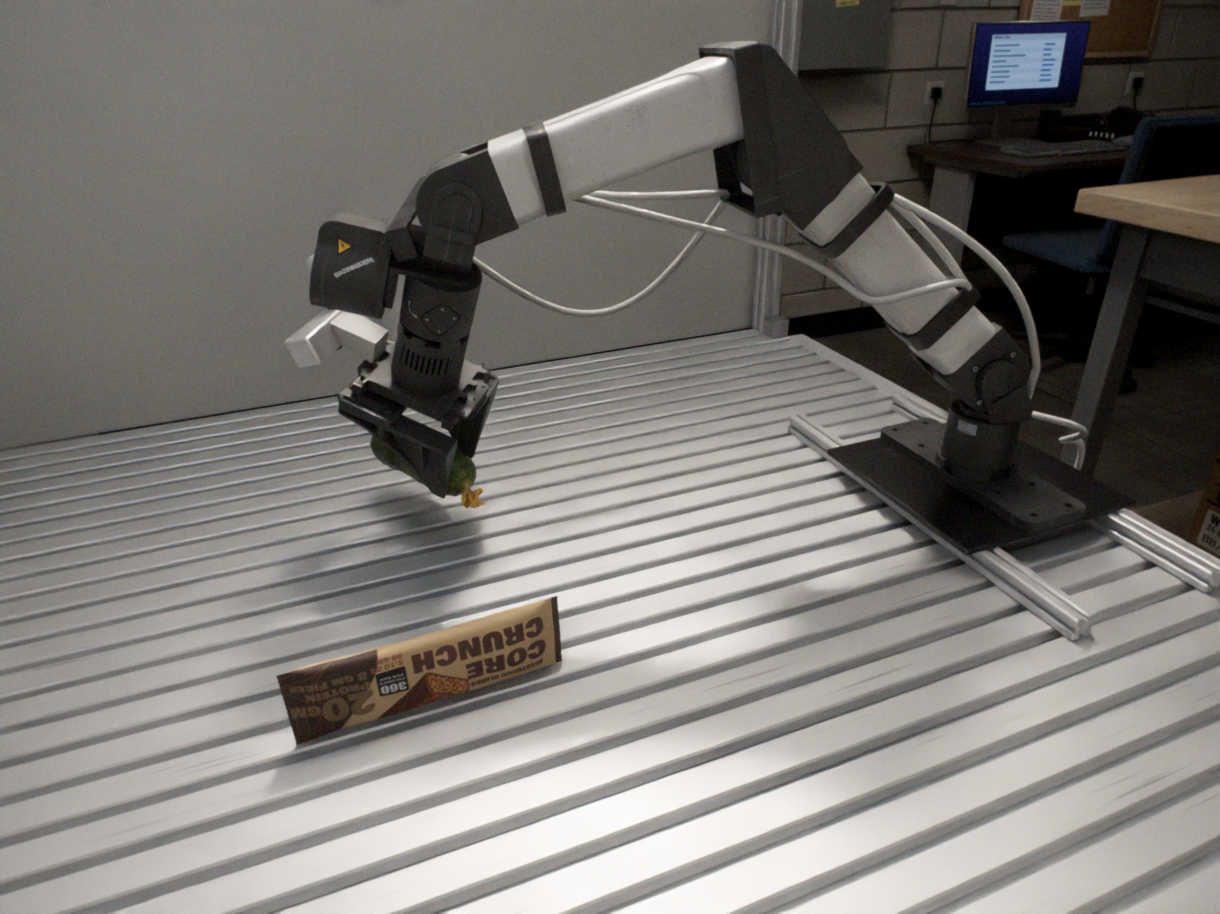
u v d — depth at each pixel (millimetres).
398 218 569
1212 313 1209
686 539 719
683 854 442
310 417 973
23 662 594
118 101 818
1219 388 2723
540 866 443
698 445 882
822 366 1080
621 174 568
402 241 560
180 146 855
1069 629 587
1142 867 428
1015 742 514
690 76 543
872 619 622
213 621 636
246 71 848
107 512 785
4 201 818
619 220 1075
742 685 556
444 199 544
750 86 530
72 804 481
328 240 567
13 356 881
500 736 528
